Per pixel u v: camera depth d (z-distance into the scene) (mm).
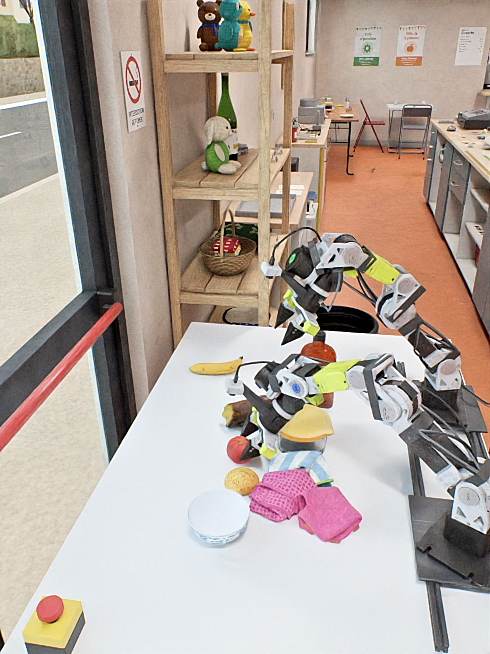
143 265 1745
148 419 1441
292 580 1005
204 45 2039
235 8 1885
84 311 1514
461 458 1006
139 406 1913
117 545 1079
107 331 1677
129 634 916
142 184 1690
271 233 2597
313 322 1210
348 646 894
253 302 1980
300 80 6891
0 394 1152
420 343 1320
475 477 955
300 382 1132
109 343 1699
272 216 2748
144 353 1813
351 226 5687
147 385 1868
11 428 1070
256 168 2040
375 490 1204
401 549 1064
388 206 6363
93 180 1515
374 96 9717
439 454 991
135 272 1686
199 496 1112
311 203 4249
